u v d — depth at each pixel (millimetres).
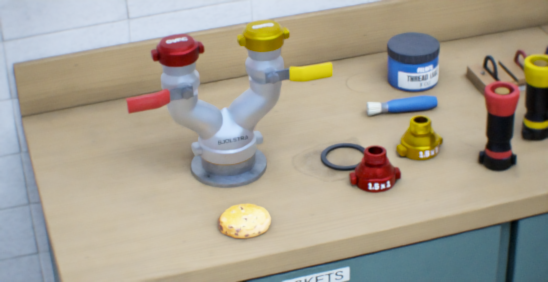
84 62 2044
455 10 2214
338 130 1979
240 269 1697
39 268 2249
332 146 1926
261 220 1744
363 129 1979
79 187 1862
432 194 1808
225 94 2099
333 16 2144
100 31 2047
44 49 2032
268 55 1790
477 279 1851
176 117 1805
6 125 2081
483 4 2226
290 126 1996
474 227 1790
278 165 1895
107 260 1696
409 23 2199
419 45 2071
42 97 2053
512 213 1799
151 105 1740
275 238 1728
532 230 1835
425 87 2076
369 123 1995
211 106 1828
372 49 2203
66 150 1959
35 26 2006
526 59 1884
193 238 1735
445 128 1972
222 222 1744
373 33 2187
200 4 2078
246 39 1782
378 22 2178
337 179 1854
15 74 2016
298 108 2047
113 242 1734
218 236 1737
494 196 1796
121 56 2060
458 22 2229
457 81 2108
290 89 2105
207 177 1857
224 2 2091
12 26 1993
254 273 1708
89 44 2053
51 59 2024
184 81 1768
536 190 1804
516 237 1838
